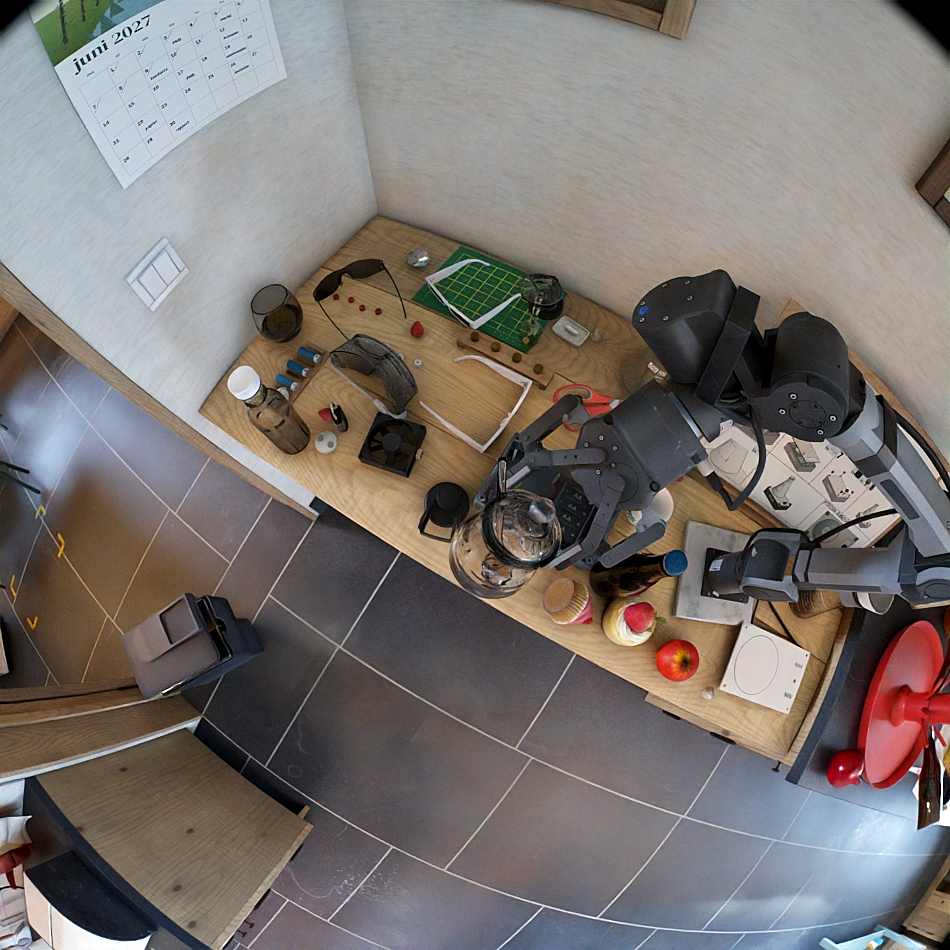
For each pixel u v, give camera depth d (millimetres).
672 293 244
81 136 193
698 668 588
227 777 1086
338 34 361
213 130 356
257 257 614
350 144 601
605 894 1111
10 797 336
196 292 541
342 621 1408
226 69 281
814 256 385
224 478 1532
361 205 760
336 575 1448
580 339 727
